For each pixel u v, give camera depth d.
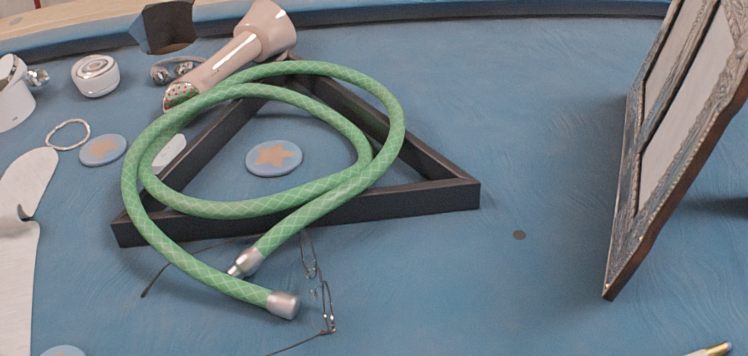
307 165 0.644
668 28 0.599
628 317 0.473
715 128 0.370
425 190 0.560
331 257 0.546
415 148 0.608
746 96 0.339
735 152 0.622
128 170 0.571
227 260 0.549
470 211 0.579
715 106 0.372
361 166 0.587
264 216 0.559
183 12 0.906
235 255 0.553
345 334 0.482
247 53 0.765
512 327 0.477
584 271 0.514
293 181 0.626
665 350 0.444
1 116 0.731
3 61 0.739
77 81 0.762
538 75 0.754
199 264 0.502
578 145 0.645
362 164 0.591
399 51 0.814
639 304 0.481
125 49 0.881
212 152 0.658
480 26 0.860
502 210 0.577
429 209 0.574
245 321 0.496
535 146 0.647
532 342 0.464
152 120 0.727
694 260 0.511
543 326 0.475
